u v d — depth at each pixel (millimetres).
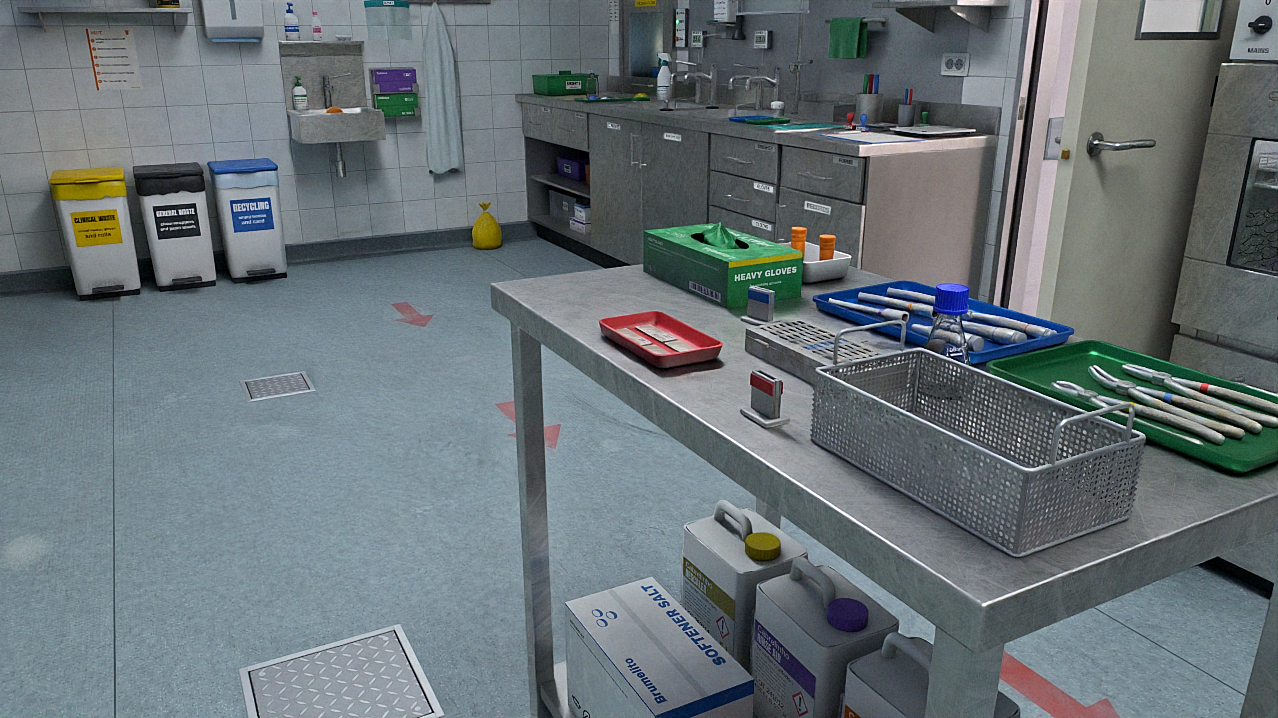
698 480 2781
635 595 1508
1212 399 920
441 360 3810
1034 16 3209
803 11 3481
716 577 1568
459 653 2008
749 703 1321
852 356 999
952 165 3342
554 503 2648
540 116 5561
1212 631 2072
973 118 3471
